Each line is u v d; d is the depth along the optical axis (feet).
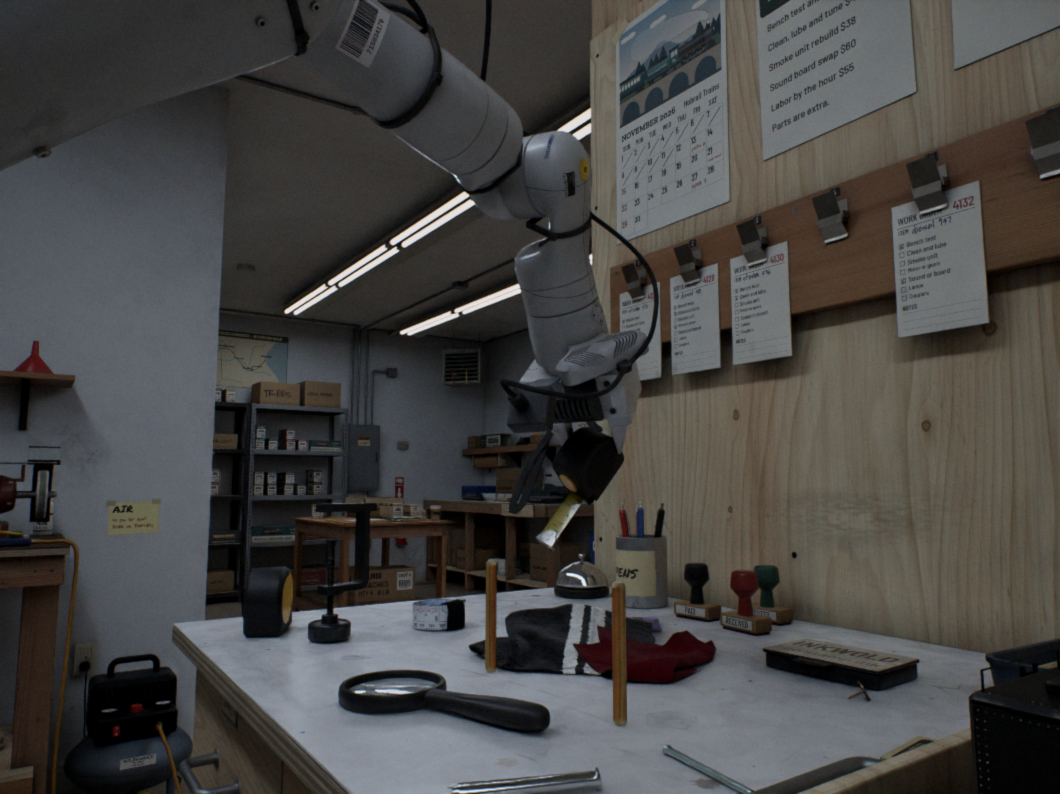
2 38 1.034
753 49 3.492
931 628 2.649
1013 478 2.460
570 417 2.340
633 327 3.961
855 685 2.076
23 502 8.719
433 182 13.732
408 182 13.732
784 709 1.872
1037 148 2.358
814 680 2.147
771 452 3.266
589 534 21.502
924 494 2.700
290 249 17.674
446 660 2.388
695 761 1.479
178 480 9.657
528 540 26.337
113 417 9.313
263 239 16.949
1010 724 0.791
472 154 1.823
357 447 26.008
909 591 2.723
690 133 3.795
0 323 8.756
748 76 3.507
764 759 1.534
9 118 1.088
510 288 20.186
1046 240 2.361
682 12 3.900
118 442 9.318
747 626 2.790
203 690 2.842
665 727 1.734
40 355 8.946
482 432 29.313
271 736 1.800
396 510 18.888
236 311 23.789
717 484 3.509
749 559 3.328
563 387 2.194
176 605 9.510
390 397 27.292
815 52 3.200
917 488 2.722
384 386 27.201
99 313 9.333
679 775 1.450
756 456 3.332
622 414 2.348
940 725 1.749
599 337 2.276
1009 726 0.792
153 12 1.119
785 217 3.198
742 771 1.470
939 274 2.630
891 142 2.890
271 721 1.813
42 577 7.073
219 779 2.545
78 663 8.818
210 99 10.325
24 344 8.867
